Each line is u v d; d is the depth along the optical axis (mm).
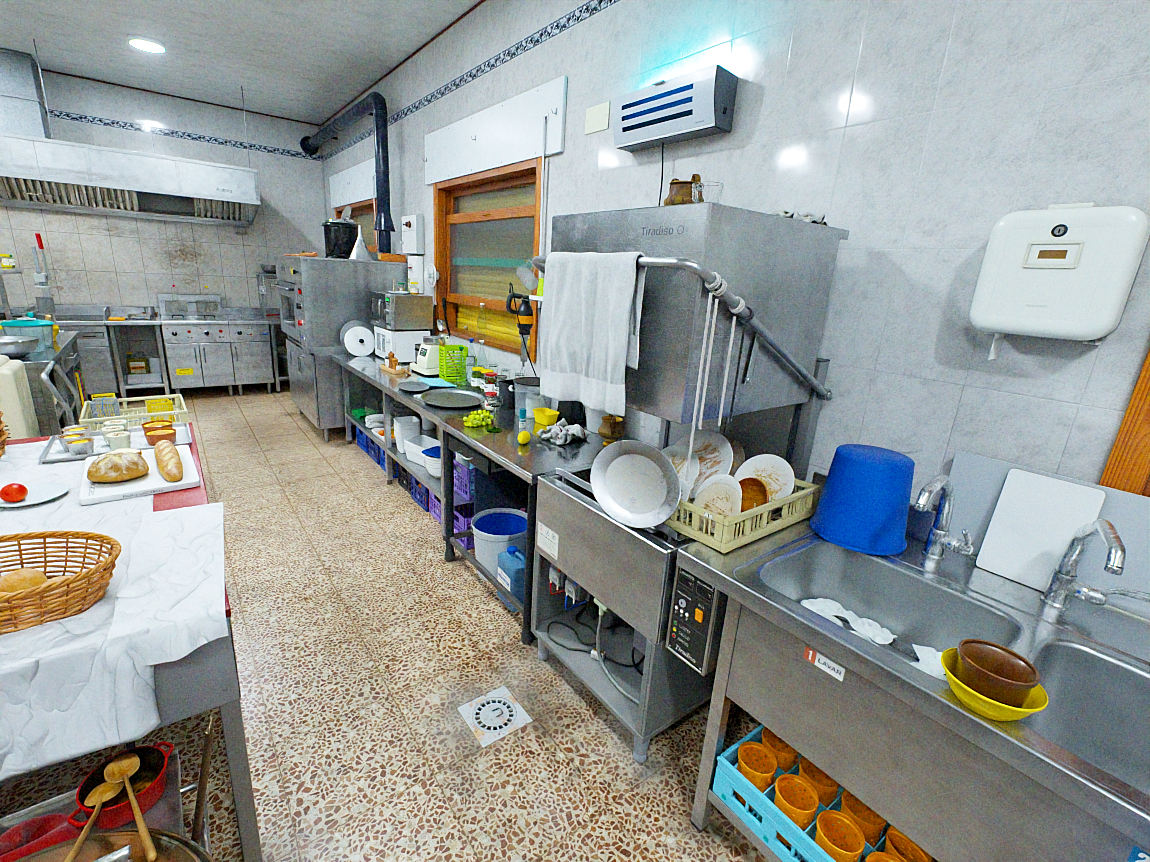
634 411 2637
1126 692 1108
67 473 1714
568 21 2674
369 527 3251
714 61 2036
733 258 1353
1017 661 965
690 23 2102
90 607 1079
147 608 1074
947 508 1445
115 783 1054
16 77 4666
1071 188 1292
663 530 1607
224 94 5516
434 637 2316
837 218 1742
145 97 5529
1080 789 826
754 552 1468
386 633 2324
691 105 1998
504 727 1881
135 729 1026
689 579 1480
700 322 1340
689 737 1883
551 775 1710
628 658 2044
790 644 1233
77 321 5089
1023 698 910
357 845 1470
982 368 1479
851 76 1656
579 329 1587
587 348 1553
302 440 4749
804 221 1502
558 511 1922
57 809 1066
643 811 1611
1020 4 1325
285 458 4295
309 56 4354
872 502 1475
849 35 1646
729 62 1986
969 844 979
